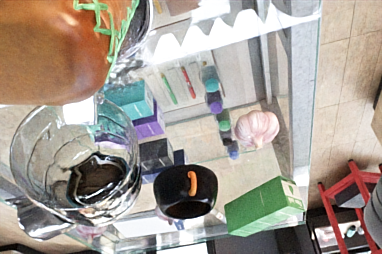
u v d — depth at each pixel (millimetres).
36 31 51
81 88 59
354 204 2589
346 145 2295
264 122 405
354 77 1715
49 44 52
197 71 918
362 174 2408
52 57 54
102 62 57
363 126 2113
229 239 3341
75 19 51
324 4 1331
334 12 1367
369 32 1473
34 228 481
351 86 1773
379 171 2707
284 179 593
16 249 3296
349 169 2618
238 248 3266
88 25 53
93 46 54
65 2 51
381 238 259
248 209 622
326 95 1817
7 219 2822
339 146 2298
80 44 53
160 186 513
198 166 516
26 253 3412
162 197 507
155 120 705
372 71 1688
